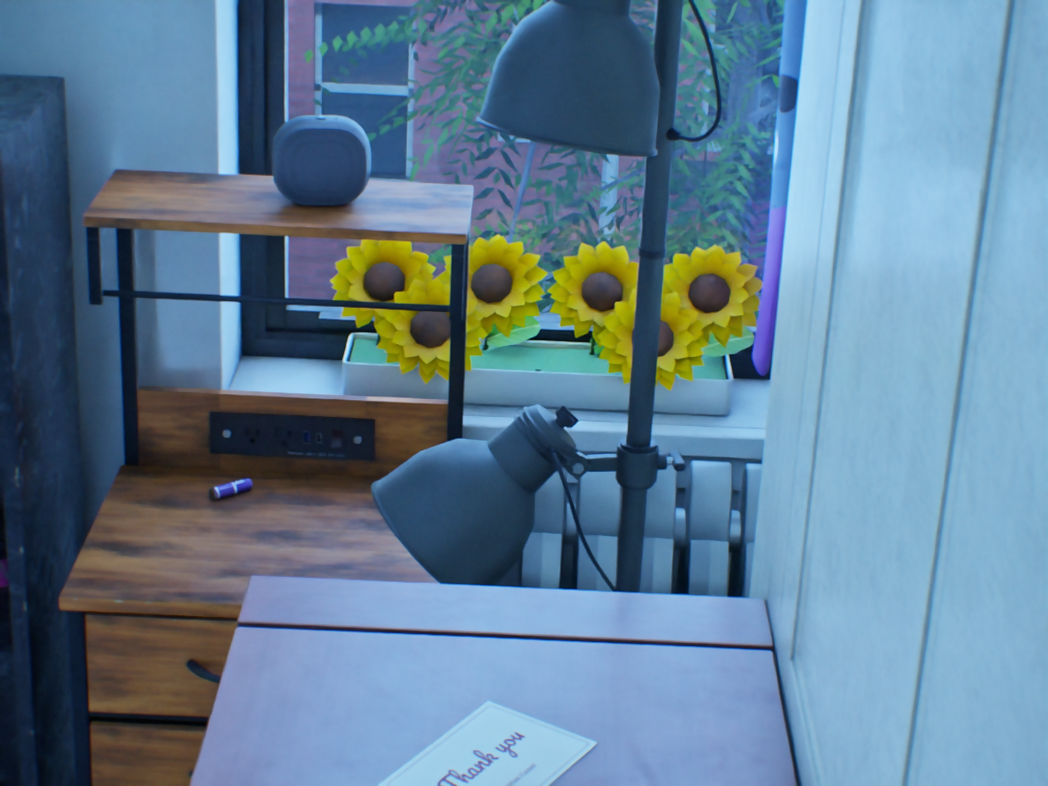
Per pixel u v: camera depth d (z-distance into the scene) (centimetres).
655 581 229.6
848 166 152.2
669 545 230.9
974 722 104.0
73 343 236.1
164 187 223.3
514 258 248.9
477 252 249.2
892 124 135.7
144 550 221.6
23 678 222.9
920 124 125.9
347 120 218.2
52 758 235.2
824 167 161.3
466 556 198.7
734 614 182.2
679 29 188.2
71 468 238.1
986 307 105.6
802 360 168.8
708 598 184.7
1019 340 98.3
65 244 229.7
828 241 157.3
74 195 236.5
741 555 233.8
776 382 185.3
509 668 172.0
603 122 174.6
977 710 103.5
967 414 108.9
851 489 145.5
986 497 103.7
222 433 239.2
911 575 118.6
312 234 213.6
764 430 245.7
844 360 151.3
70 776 245.5
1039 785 90.9
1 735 257.3
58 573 233.9
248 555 221.5
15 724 256.7
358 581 184.8
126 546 222.2
